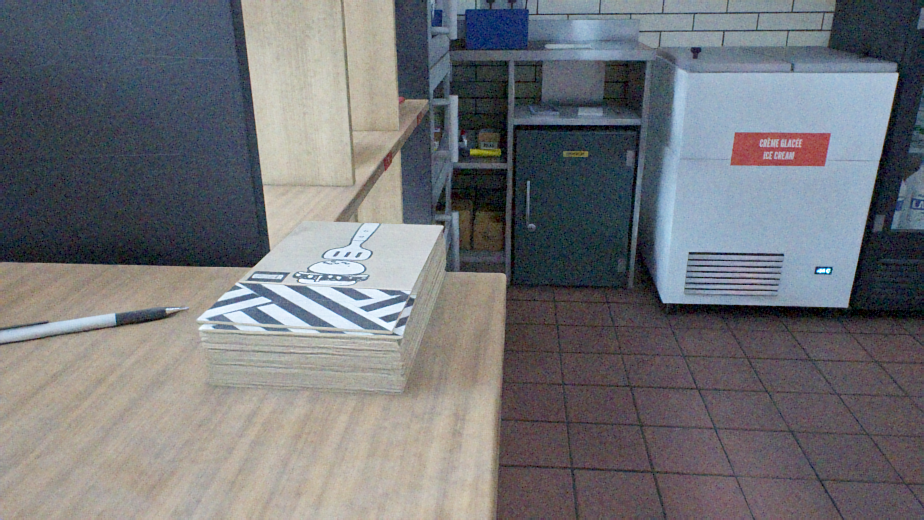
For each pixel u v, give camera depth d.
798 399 2.054
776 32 2.768
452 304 0.539
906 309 2.475
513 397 2.080
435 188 1.987
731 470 1.762
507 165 2.649
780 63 2.202
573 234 2.728
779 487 1.701
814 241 2.396
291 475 0.354
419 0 1.705
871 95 2.207
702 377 2.172
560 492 1.693
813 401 2.044
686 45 2.814
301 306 0.438
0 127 0.612
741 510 1.629
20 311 0.535
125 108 0.596
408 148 1.843
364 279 0.477
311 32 0.961
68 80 0.591
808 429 1.918
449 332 0.496
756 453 1.823
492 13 2.505
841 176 2.308
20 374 0.449
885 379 2.150
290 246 0.538
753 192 2.351
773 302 2.491
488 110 2.976
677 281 2.492
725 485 1.710
